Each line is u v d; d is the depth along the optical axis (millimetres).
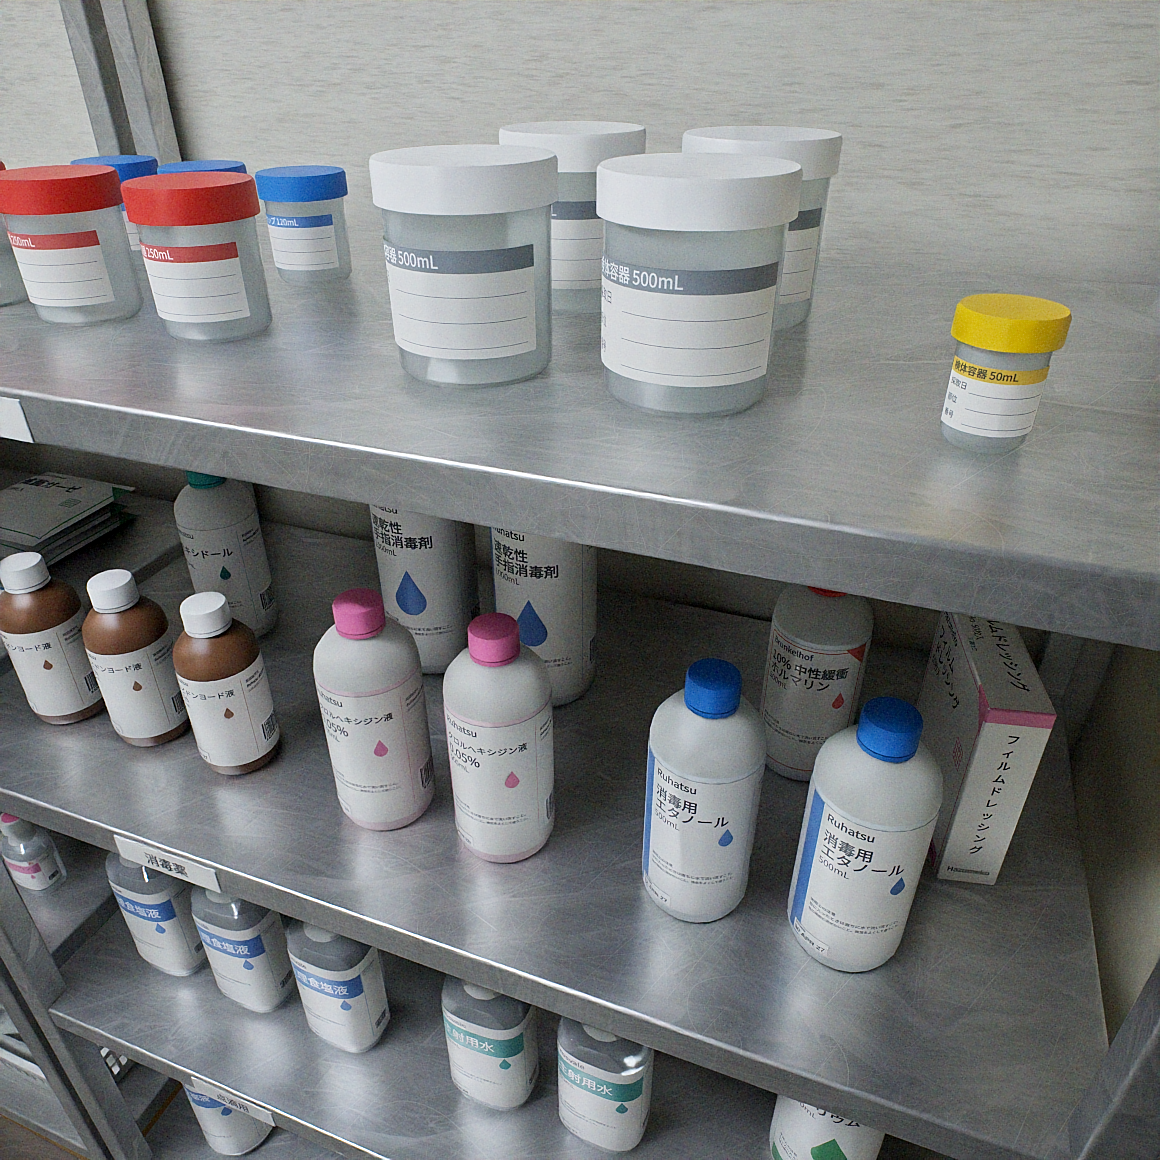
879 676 809
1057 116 613
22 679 731
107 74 829
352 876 620
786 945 572
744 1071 520
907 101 640
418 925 586
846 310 575
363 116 792
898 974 554
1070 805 674
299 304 594
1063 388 449
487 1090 799
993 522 328
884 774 481
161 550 1012
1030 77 608
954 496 346
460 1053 783
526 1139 799
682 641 857
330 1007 825
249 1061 861
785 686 655
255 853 638
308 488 414
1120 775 692
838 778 492
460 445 391
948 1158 784
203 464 431
